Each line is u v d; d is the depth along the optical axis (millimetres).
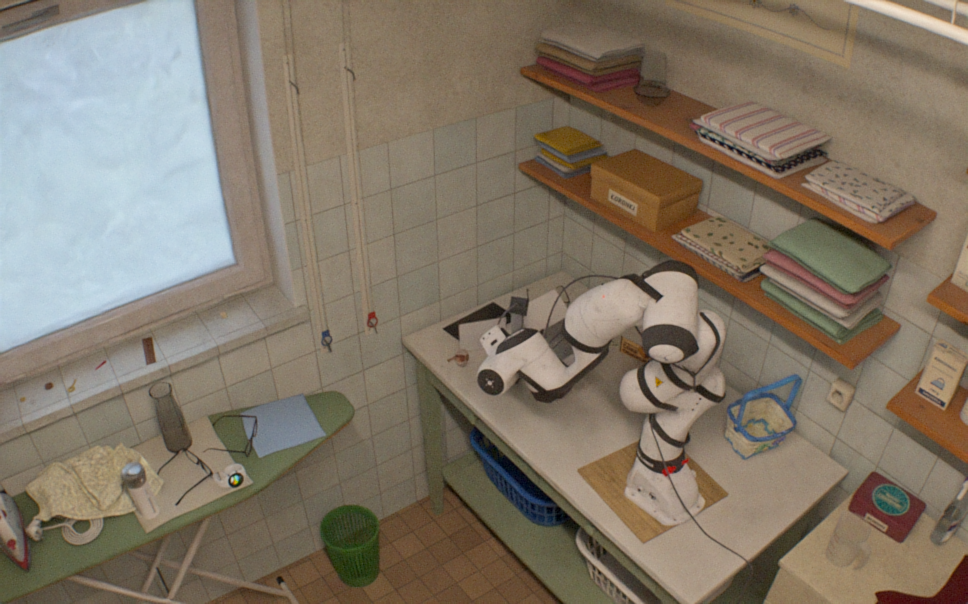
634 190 2091
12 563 1656
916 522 1760
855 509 1820
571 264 2833
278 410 2179
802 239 1708
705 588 1724
